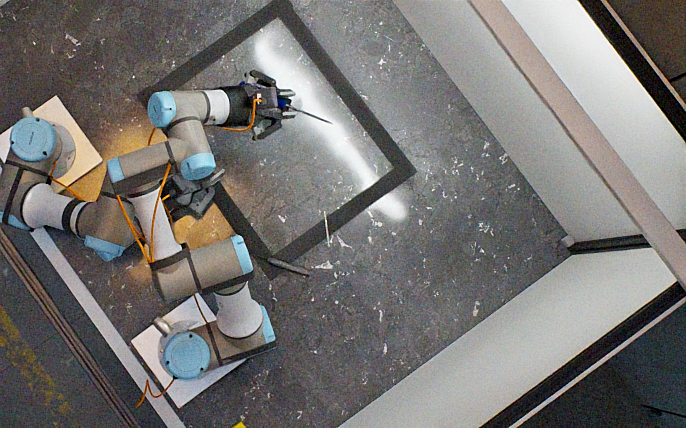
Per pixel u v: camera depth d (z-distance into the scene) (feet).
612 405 10.406
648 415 10.035
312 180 7.768
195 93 6.458
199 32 7.858
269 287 7.707
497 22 5.096
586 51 5.635
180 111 6.343
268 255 7.725
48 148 7.060
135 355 7.671
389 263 7.718
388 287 7.705
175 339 6.958
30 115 7.585
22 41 7.856
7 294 10.510
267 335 6.994
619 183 5.033
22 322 10.487
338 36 7.852
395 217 7.745
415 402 6.733
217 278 6.434
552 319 6.350
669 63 5.733
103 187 6.737
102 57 7.845
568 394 10.416
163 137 7.796
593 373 10.431
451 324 7.682
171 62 7.840
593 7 5.154
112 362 10.454
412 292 7.701
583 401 10.410
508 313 7.330
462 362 6.888
